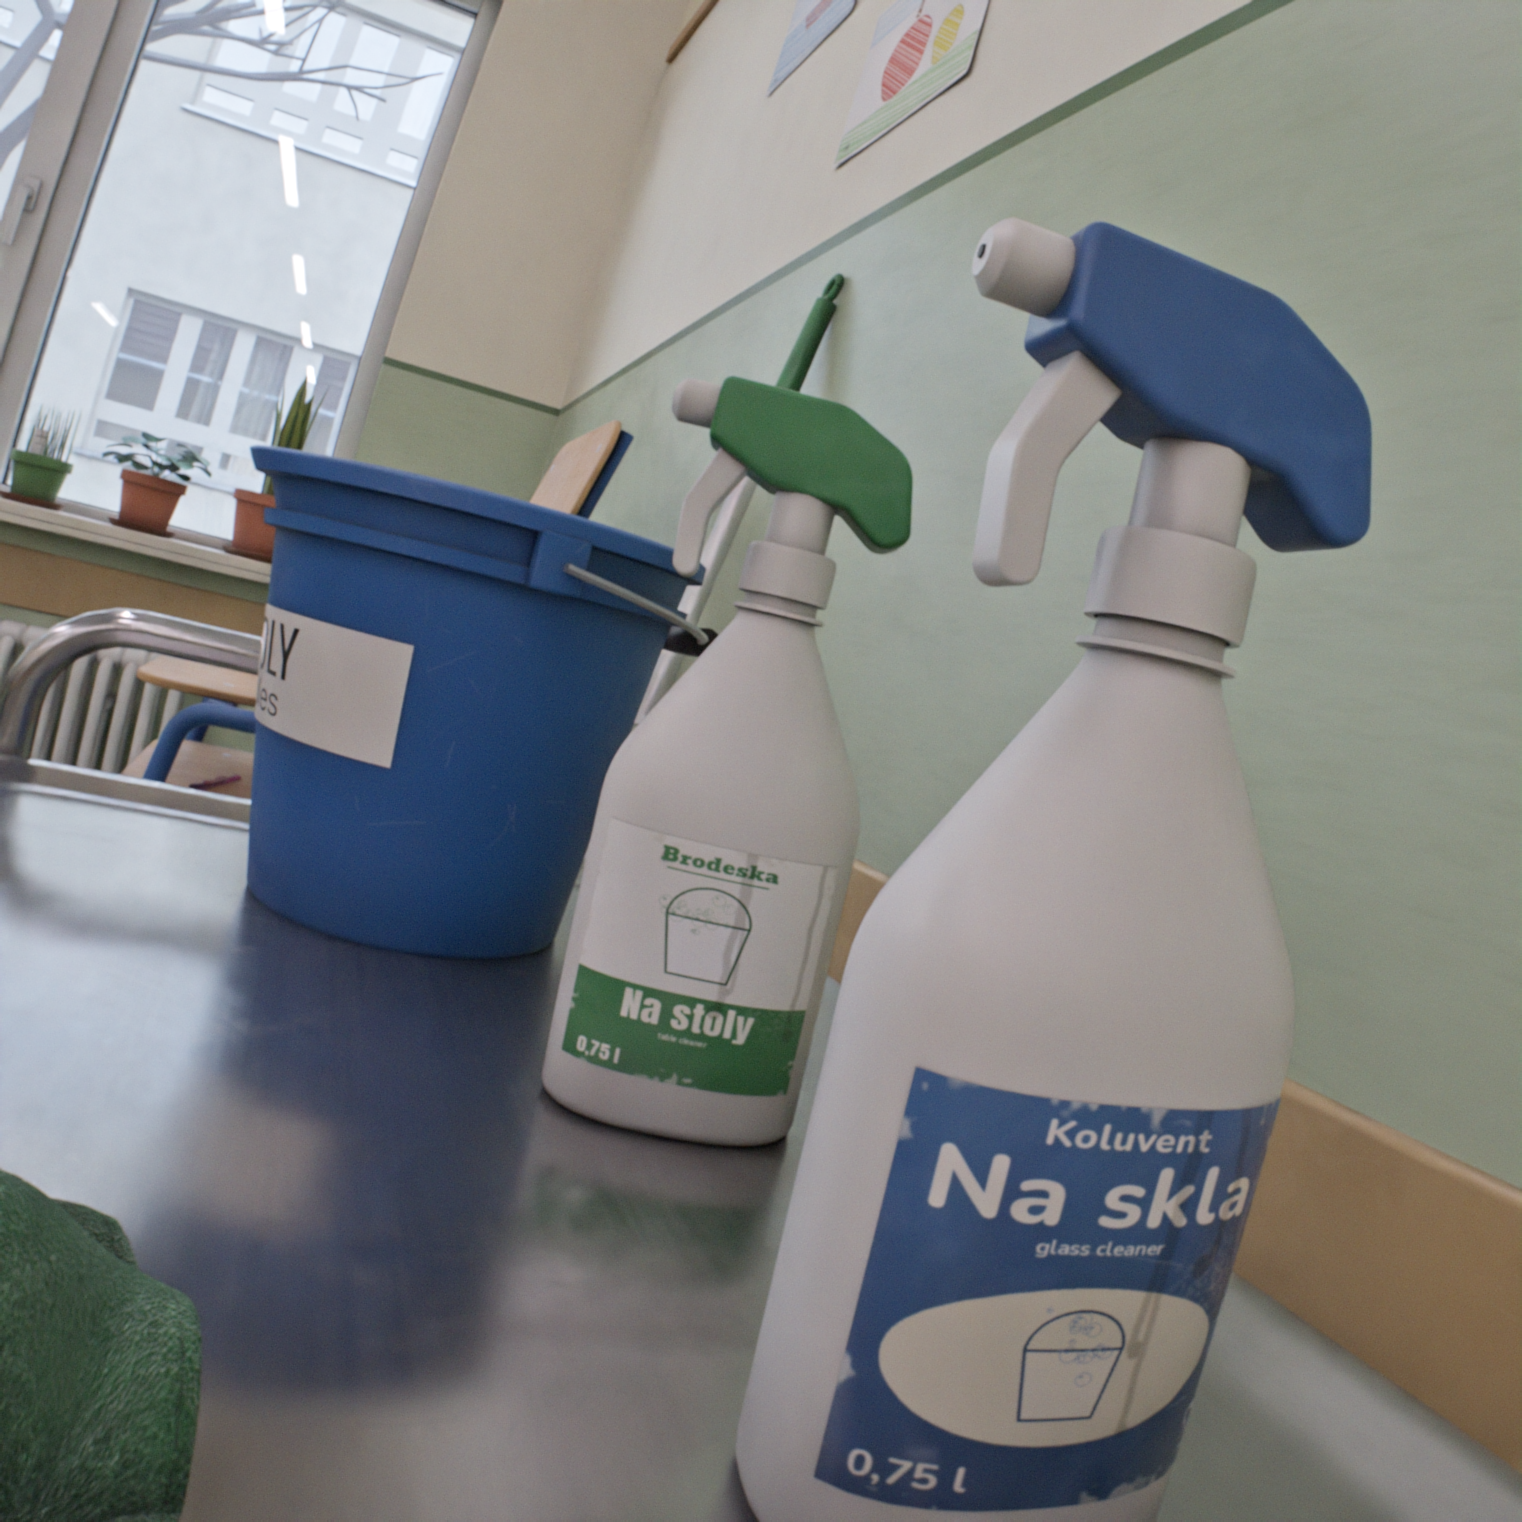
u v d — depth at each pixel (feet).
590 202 8.178
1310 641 1.631
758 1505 0.641
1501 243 1.470
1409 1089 1.305
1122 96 2.427
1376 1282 1.242
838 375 3.478
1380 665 1.510
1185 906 0.672
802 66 4.824
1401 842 1.413
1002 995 0.632
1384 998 1.373
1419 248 1.600
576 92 8.051
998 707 2.296
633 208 7.731
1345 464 0.764
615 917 1.232
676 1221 1.037
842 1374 0.621
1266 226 1.914
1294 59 1.938
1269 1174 1.424
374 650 1.553
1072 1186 0.630
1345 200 1.756
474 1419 0.678
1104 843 0.668
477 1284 0.836
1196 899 0.676
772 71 5.282
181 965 1.301
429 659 1.568
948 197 3.099
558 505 4.202
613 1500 0.638
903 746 2.590
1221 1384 0.933
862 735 2.775
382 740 1.564
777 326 4.129
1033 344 0.748
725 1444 0.720
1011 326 2.616
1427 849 1.376
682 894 1.230
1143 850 0.672
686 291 5.565
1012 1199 0.622
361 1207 0.898
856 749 2.785
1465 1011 1.270
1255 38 2.052
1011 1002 0.631
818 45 4.694
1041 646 2.217
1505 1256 1.119
